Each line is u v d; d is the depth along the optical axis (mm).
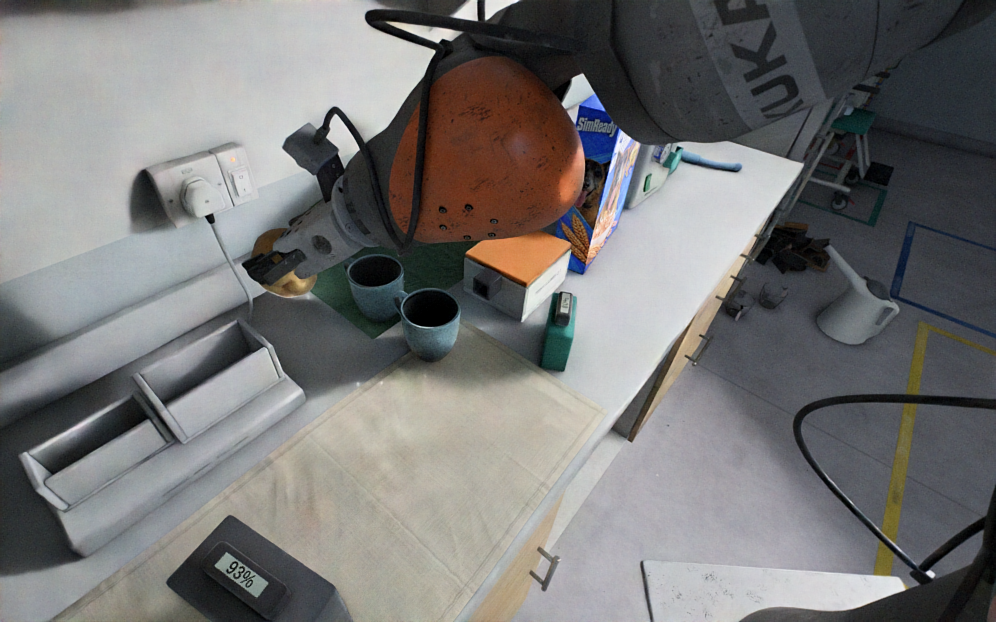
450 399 673
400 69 849
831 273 2474
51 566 492
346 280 860
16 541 509
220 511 541
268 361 611
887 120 4054
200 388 550
